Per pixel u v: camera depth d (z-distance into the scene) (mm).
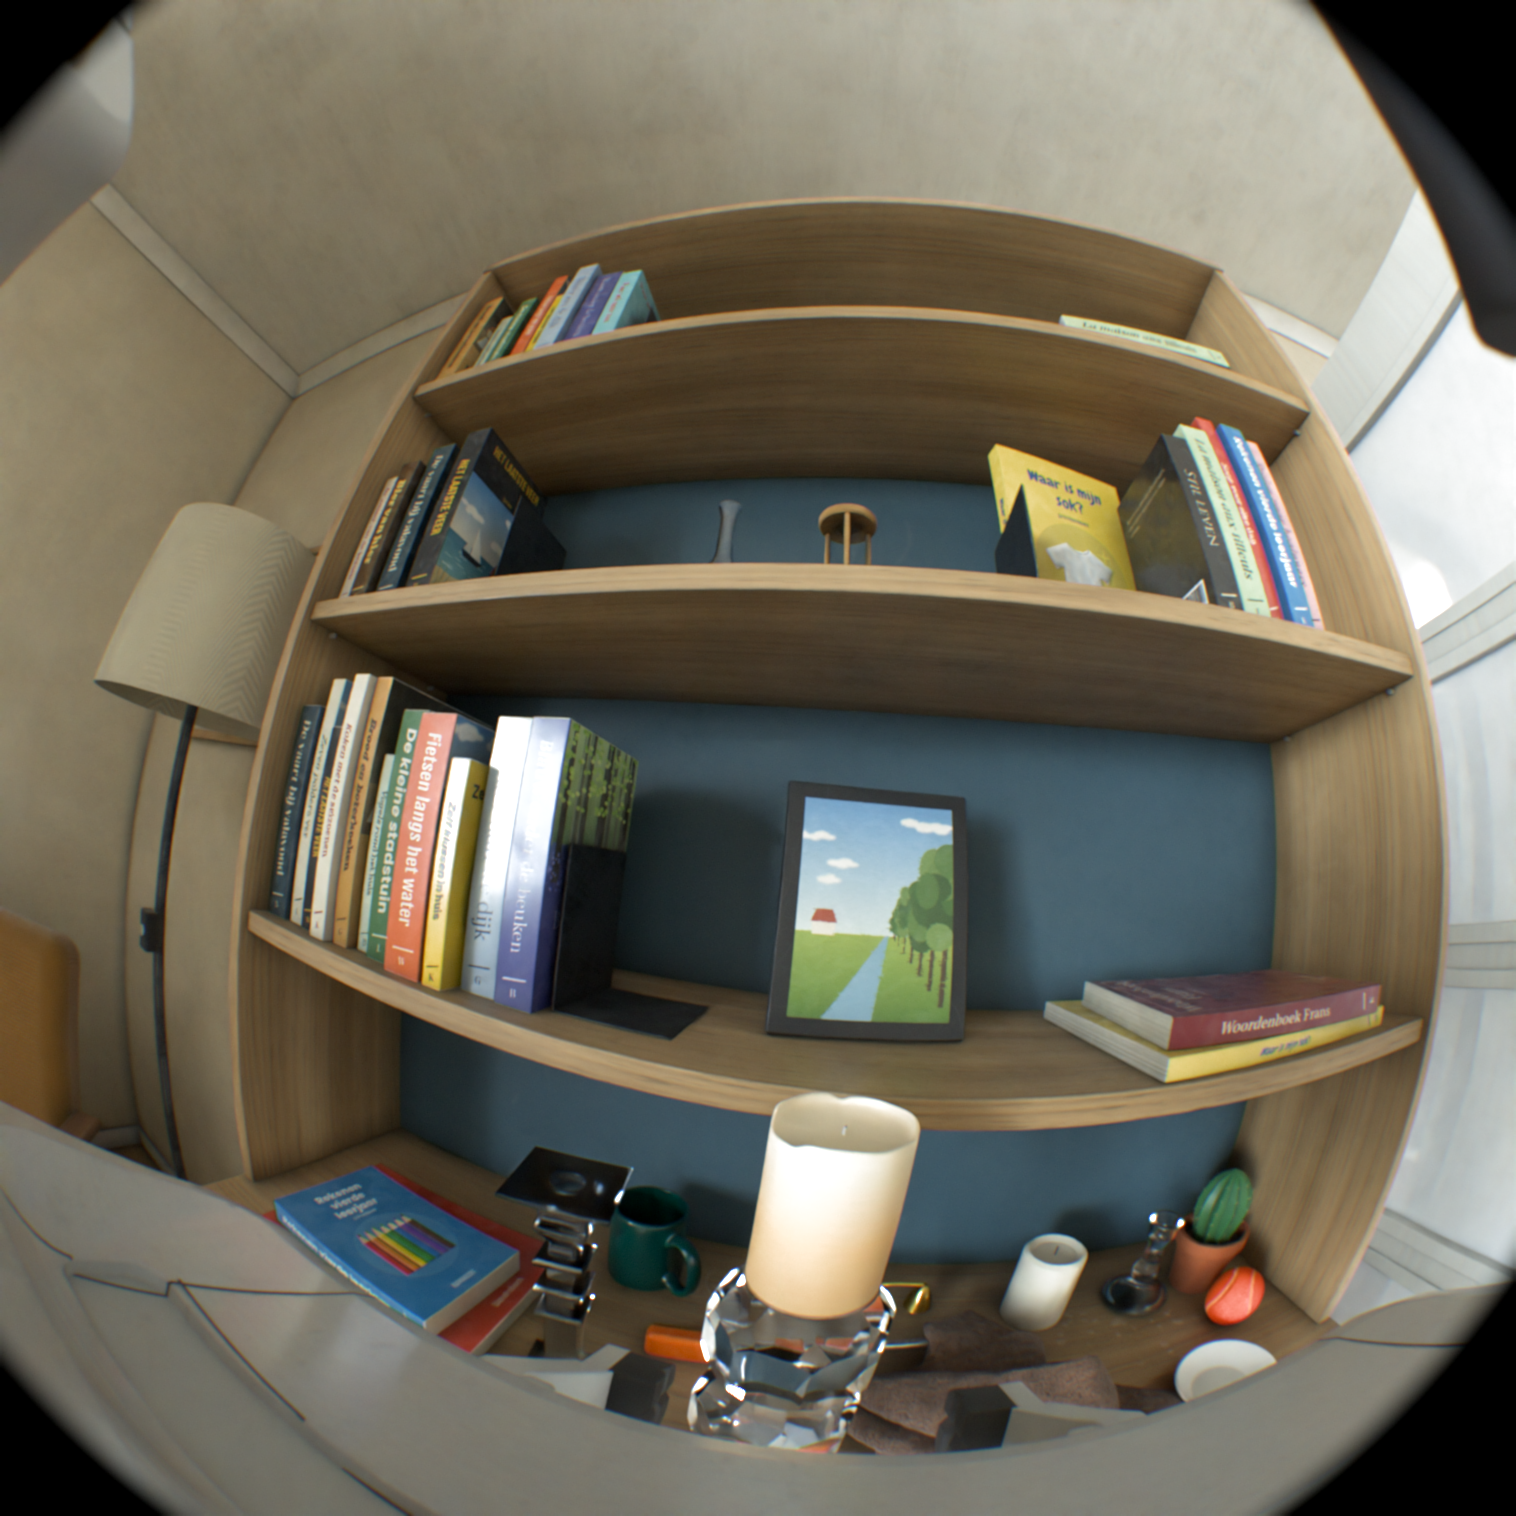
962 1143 440
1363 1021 185
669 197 797
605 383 532
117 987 785
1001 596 317
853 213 483
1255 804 447
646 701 635
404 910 365
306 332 1039
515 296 650
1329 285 379
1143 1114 218
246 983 375
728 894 561
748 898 556
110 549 763
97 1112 570
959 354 429
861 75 450
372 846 410
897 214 471
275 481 1094
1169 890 457
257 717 534
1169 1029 244
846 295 627
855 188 729
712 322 444
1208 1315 165
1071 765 516
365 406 1058
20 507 434
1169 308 452
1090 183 532
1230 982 314
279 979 418
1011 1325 269
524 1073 552
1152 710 440
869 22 322
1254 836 439
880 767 561
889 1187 169
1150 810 483
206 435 977
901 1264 407
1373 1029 176
